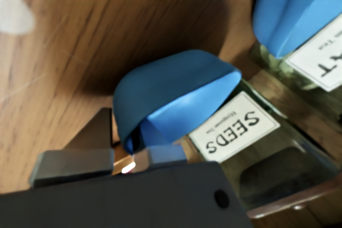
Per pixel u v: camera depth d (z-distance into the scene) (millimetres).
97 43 62
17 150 86
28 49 50
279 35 84
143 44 77
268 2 77
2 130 70
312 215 253
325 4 109
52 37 52
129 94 64
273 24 84
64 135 101
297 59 135
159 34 78
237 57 170
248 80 319
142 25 68
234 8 96
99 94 88
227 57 154
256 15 94
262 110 132
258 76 309
